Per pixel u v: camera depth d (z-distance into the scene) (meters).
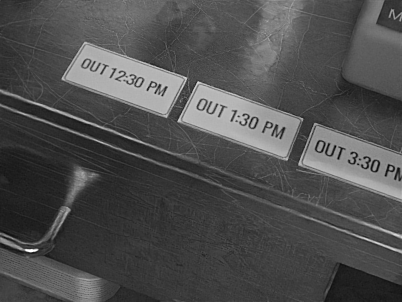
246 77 0.526
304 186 0.486
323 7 0.565
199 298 0.619
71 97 0.504
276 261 0.555
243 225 0.514
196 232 0.562
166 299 0.635
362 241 0.488
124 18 0.542
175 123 0.501
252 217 0.506
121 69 0.517
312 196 0.483
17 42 0.523
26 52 0.519
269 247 0.547
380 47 0.492
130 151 0.503
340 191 0.487
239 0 0.561
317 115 0.515
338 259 0.507
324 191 0.486
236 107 0.510
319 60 0.539
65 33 0.531
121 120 0.499
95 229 0.600
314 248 0.507
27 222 0.623
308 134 0.507
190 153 0.491
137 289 0.639
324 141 0.503
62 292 1.102
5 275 1.162
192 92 0.513
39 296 1.175
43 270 1.078
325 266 0.542
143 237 0.587
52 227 0.582
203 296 0.615
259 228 0.511
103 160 0.515
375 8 0.497
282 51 0.540
